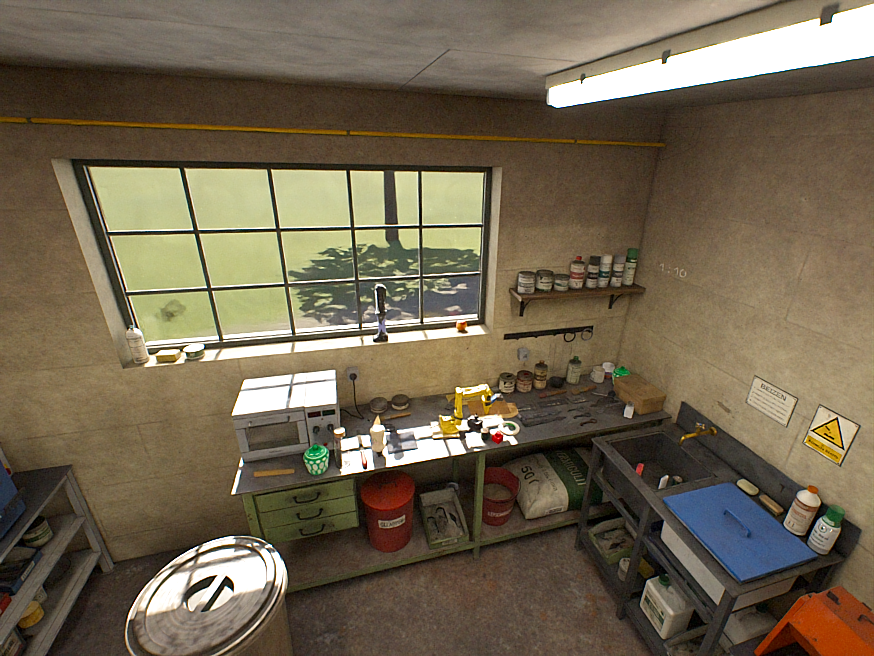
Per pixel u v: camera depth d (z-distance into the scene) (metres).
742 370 2.118
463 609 2.347
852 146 1.587
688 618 2.051
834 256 1.678
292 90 1.879
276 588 1.674
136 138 1.789
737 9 0.762
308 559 2.425
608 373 2.962
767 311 1.964
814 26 0.672
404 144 2.099
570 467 2.911
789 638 1.639
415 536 2.588
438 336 2.612
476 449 2.242
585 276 2.719
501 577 2.530
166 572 1.707
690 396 2.458
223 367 2.279
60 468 2.192
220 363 2.266
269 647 1.666
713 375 2.289
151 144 1.811
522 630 2.253
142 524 2.509
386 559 2.438
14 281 1.863
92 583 2.425
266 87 1.848
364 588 2.443
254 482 1.980
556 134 2.300
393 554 2.470
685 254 2.397
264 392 2.151
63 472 2.167
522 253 2.524
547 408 2.620
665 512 1.908
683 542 1.878
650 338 2.736
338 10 0.835
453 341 2.627
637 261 2.787
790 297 1.858
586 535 2.635
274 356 2.336
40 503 1.980
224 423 2.407
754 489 2.016
